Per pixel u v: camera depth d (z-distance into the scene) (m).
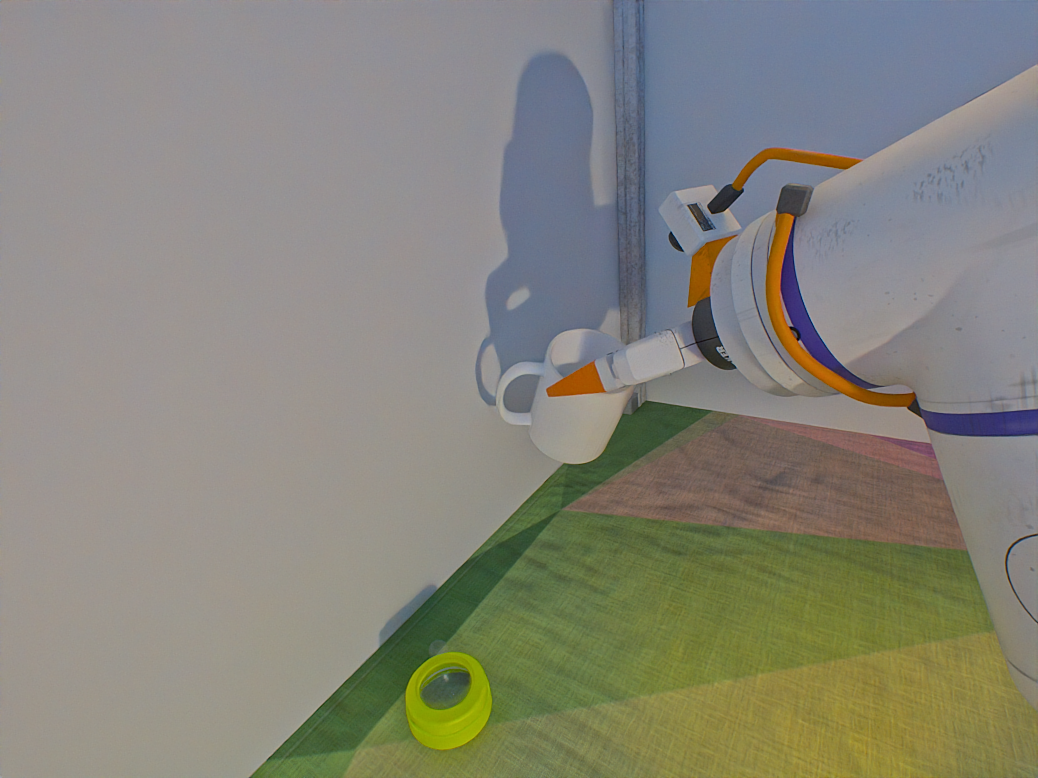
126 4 0.241
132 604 0.277
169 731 0.303
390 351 0.406
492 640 0.437
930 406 0.199
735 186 0.283
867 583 0.454
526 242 0.545
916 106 0.540
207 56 0.271
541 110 0.535
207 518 0.304
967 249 0.167
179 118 0.265
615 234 0.729
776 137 0.616
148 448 0.273
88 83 0.233
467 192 0.456
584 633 0.435
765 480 0.610
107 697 0.273
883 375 0.218
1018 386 0.165
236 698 0.336
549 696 0.385
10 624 0.236
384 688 0.405
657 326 0.787
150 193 0.259
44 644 0.247
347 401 0.378
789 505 0.563
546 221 0.572
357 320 0.375
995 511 0.182
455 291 0.461
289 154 0.316
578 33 0.575
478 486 0.532
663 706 0.370
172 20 0.256
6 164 0.215
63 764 0.261
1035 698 0.191
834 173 0.599
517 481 0.596
